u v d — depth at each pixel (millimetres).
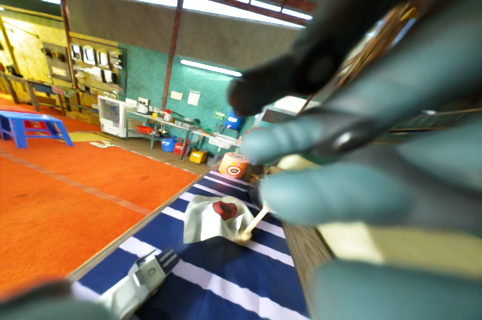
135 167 1277
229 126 1639
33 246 483
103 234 592
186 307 94
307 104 472
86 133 1820
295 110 619
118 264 107
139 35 1793
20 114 1053
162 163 1555
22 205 616
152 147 1932
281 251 167
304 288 131
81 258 488
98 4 1766
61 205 672
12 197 640
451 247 112
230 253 144
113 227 636
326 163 313
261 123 1841
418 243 129
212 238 157
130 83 2103
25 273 413
